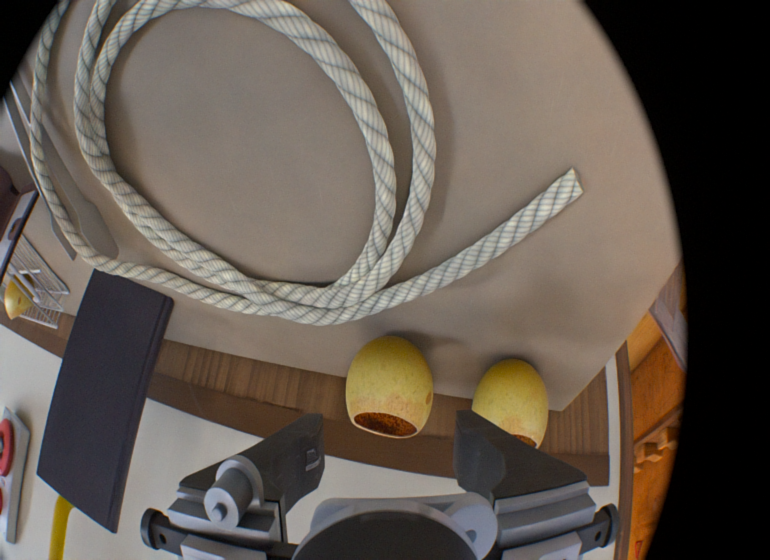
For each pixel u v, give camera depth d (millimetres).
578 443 294
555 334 215
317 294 237
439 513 74
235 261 256
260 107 148
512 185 141
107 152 178
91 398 280
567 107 97
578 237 144
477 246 172
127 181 206
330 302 229
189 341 418
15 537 359
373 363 250
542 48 84
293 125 153
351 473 343
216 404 392
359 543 64
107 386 289
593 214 129
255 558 94
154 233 236
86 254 231
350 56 119
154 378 422
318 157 166
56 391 269
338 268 233
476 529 74
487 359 271
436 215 174
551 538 79
